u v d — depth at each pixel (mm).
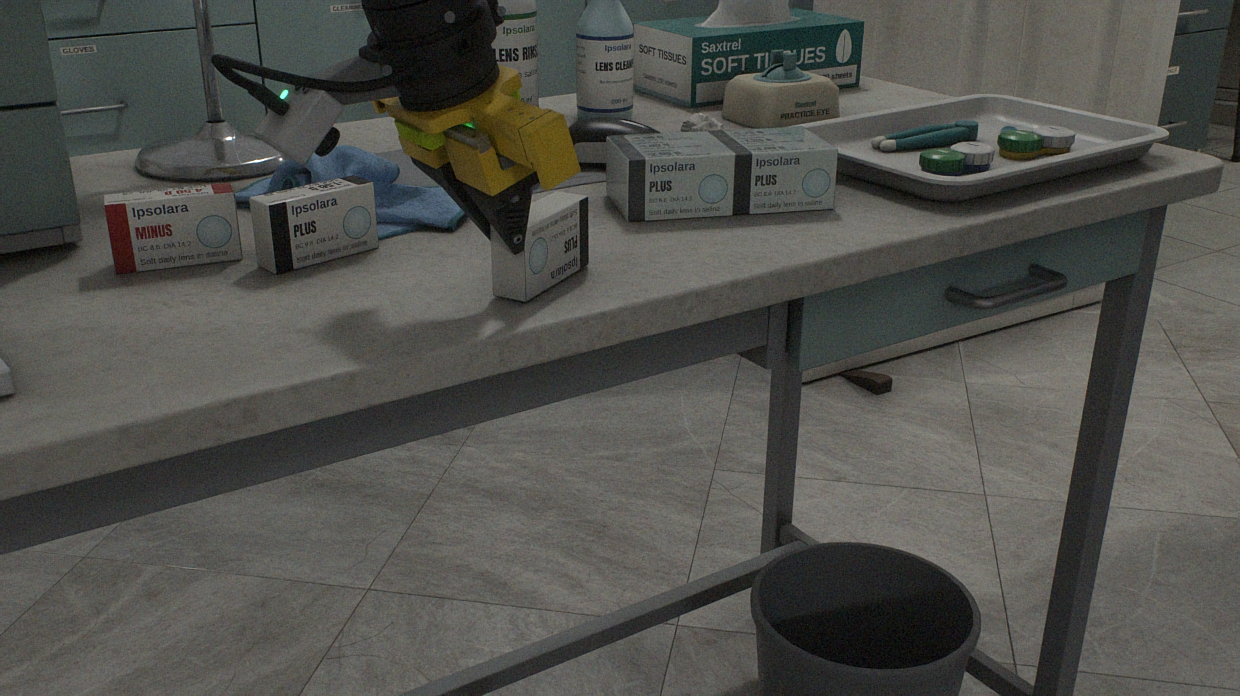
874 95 1287
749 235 845
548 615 1710
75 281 754
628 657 1625
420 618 1703
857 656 1429
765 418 2282
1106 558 1850
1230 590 1774
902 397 2369
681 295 743
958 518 1956
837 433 2227
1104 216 959
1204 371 2489
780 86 1127
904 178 928
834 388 2406
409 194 878
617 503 1994
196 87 2472
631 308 724
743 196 882
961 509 1982
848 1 2135
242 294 734
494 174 631
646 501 2000
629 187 860
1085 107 2578
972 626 1249
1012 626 1692
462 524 1931
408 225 855
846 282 820
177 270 773
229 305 717
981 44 2348
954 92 2356
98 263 785
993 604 1740
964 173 983
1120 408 1138
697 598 1481
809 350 867
